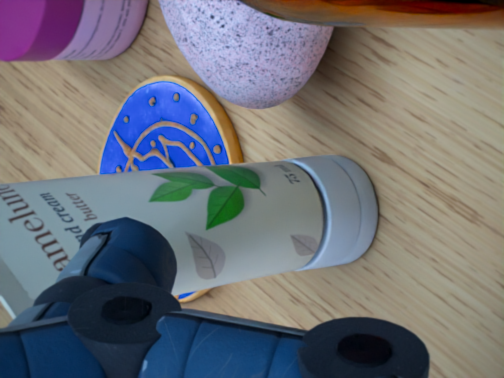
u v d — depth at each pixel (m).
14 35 0.440
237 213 0.336
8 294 0.290
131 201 0.323
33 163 0.527
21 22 0.436
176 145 0.437
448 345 0.358
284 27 0.347
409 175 0.365
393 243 0.372
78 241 0.308
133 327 0.161
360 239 0.372
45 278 0.297
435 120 0.355
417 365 0.153
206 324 0.161
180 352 0.158
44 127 0.518
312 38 0.355
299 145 0.400
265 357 0.156
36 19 0.428
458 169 0.350
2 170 0.548
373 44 0.372
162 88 0.442
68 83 0.502
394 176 0.369
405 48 0.362
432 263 0.360
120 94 0.474
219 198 0.335
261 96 0.360
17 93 0.533
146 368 0.158
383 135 0.371
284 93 0.363
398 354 0.155
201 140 0.426
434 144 0.356
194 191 0.334
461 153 0.349
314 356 0.154
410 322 0.369
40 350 0.158
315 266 0.370
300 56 0.355
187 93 0.432
